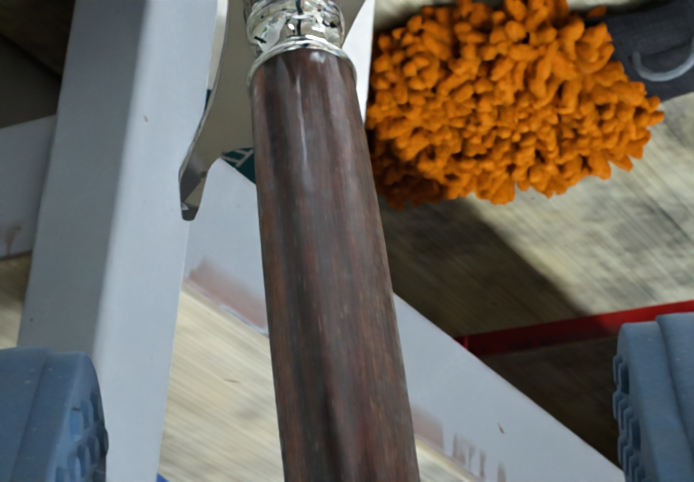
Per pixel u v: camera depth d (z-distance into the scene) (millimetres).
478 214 1309
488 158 1120
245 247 509
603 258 1358
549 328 1532
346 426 213
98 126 473
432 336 598
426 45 1049
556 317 1464
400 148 1110
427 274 1409
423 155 1130
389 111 1096
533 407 657
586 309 1445
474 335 1570
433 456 588
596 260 1362
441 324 1495
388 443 213
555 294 1424
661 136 1186
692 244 1325
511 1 1038
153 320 459
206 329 504
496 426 628
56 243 463
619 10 1057
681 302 1475
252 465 608
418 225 1332
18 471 152
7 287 488
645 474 153
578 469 682
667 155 1208
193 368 532
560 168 1134
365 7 898
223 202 503
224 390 546
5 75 1143
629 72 1065
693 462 147
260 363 524
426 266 1395
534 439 653
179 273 472
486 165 1120
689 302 1471
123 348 446
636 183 1247
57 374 165
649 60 1054
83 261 454
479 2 1051
